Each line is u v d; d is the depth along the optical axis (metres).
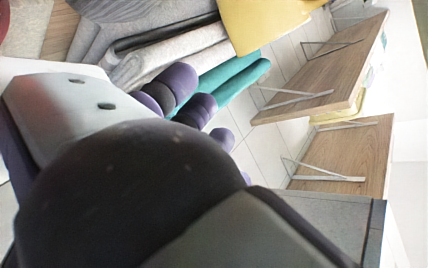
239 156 0.664
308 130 1.006
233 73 0.295
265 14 0.201
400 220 1.646
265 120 0.672
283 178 0.810
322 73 0.783
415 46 1.318
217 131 0.104
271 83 0.845
